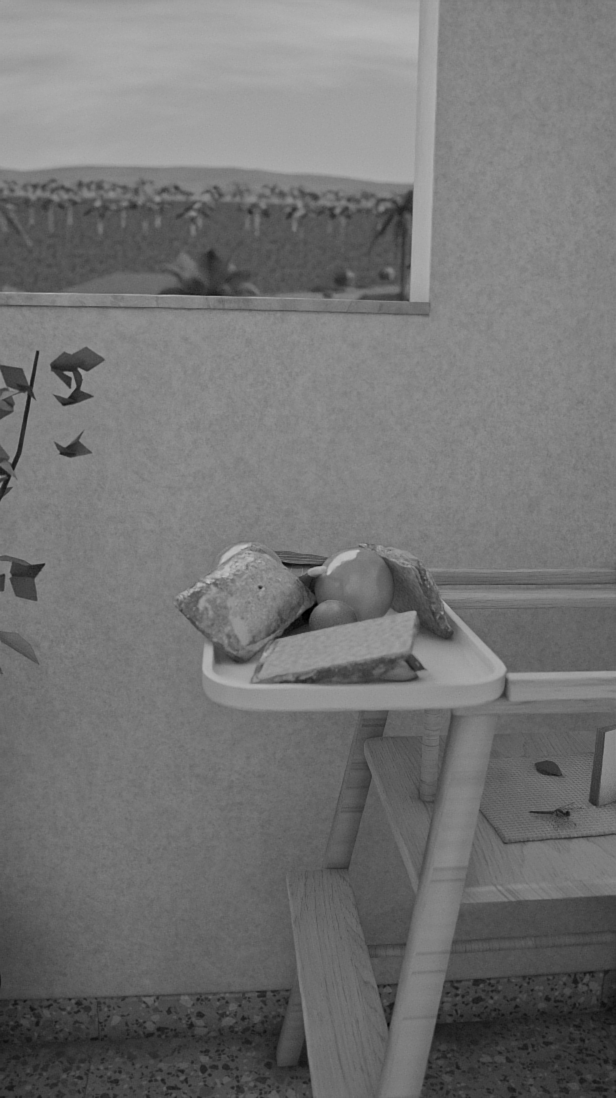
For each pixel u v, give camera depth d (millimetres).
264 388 1132
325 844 1273
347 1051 826
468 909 1319
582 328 1156
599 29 1081
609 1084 1226
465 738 717
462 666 758
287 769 1243
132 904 1262
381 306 1121
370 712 1079
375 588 826
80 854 1238
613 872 787
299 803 1255
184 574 1171
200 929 1281
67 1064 1248
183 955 1288
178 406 1126
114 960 1278
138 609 1174
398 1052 735
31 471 1124
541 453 1186
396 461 1168
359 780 1109
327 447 1155
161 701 1204
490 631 1230
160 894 1263
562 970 1360
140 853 1247
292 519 1170
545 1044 1306
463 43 1069
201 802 1240
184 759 1224
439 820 729
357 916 1043
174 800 1235
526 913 1331
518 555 1212
